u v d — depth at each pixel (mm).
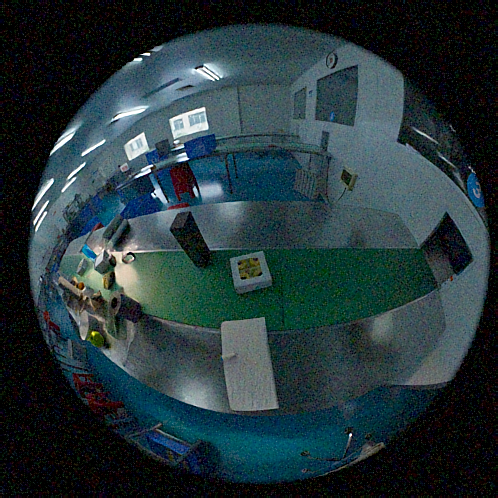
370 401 449
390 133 476
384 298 379
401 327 295
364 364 260
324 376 266
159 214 756
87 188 3417
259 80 1889
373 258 489
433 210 350
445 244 1402
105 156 2908
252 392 255
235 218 664
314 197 2058
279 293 434
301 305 405
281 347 335
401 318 315
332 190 1820
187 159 1645
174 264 514
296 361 306
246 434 429
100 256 485
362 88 386
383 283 415
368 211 696
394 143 490
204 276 479
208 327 390
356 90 970
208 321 384
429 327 234
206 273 486
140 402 435
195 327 371
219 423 494
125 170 3737
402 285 393
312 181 1855
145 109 1645
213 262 514
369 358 267
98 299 367
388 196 776
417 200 477
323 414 505
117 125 1381
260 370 297
